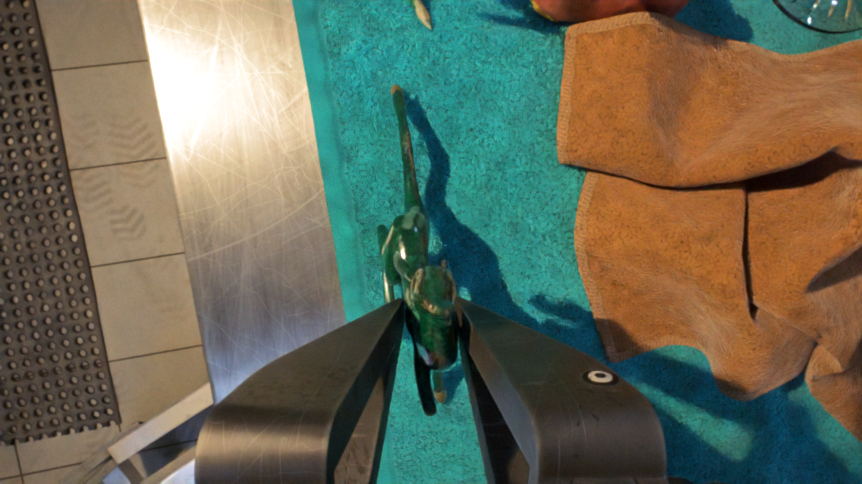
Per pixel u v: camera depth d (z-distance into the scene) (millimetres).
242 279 174
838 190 152
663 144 167
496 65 179
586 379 79
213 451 67
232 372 175
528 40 180
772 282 153
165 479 360
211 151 171
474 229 180
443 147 178
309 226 176
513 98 180
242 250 173
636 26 167
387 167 175
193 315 979
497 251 182
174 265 970
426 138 177
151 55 167
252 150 172
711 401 197
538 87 181
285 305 176
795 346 164
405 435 180
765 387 167
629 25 168
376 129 174
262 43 171
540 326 186
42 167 929
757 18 192
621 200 175
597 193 179
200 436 68
